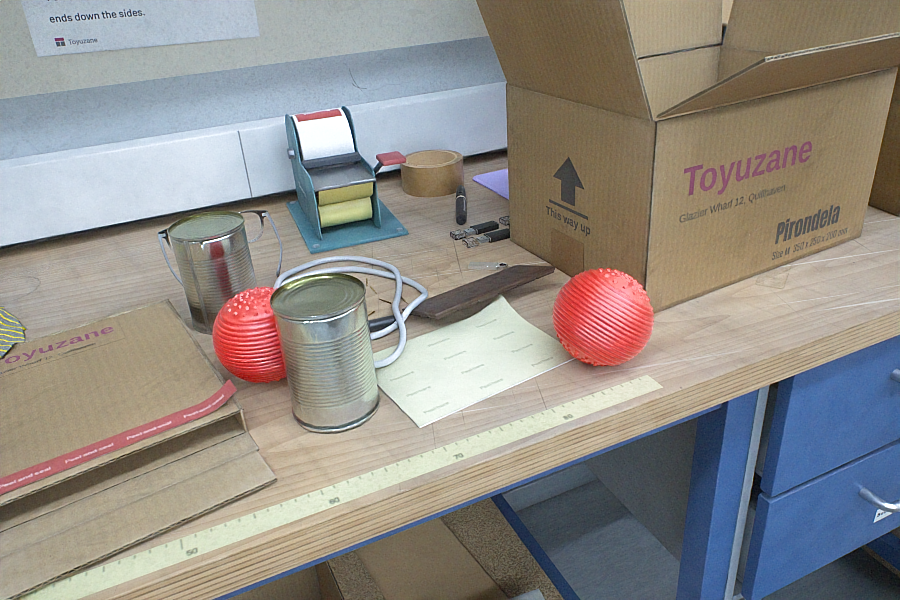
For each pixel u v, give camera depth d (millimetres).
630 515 1665
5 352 670
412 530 1372
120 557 473
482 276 822
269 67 1069
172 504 507
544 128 771
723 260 739
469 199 1060
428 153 1134
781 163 725
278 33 1055
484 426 573
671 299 722
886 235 853
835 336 669
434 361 660
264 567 486
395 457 546
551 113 753
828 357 678
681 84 947
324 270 851
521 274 769
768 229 756
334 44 1096
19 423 573
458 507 606
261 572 486
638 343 597
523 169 831
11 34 918
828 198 789
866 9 781
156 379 618
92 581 456
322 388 557
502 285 739
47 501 523
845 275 768
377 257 889
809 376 701
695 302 735
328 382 555
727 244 732
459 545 1331
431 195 1075
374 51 1126
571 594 1245
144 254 946
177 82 1023
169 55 1005
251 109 1082
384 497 509
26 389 618
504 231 917
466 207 1030
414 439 564
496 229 946
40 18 922
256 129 1029
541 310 740
